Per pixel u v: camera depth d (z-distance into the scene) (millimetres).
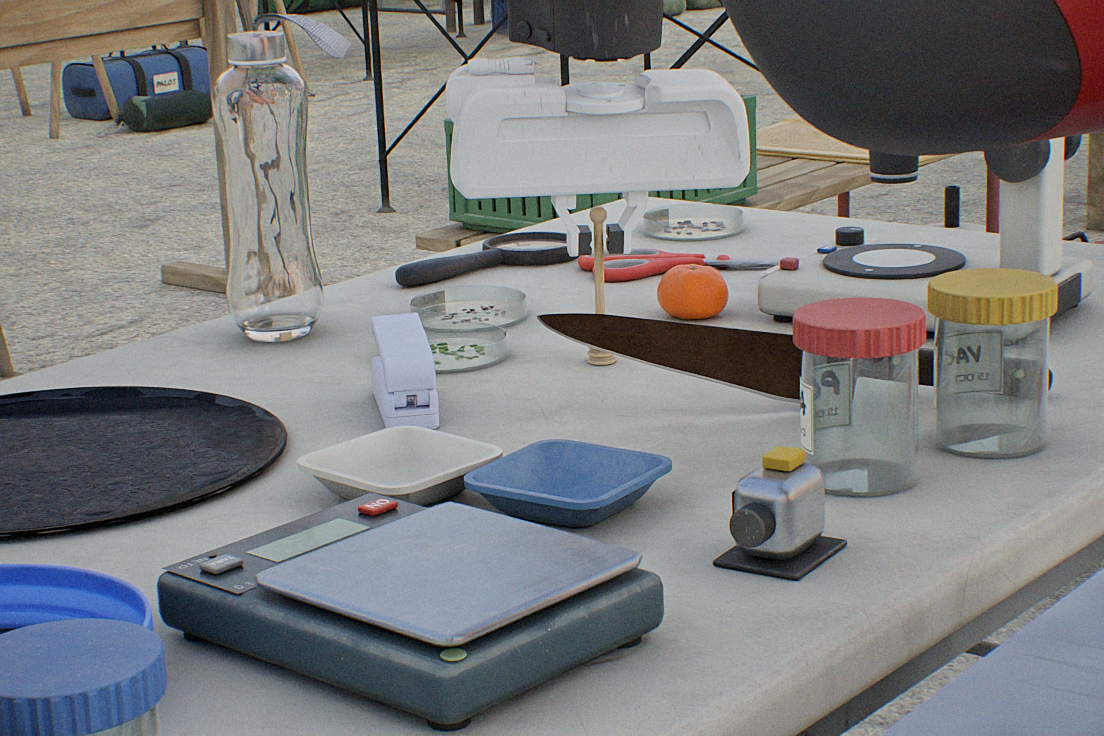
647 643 1066
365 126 7314
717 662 1040
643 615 1051
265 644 1039
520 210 3356
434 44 9323
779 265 1668
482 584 1024
